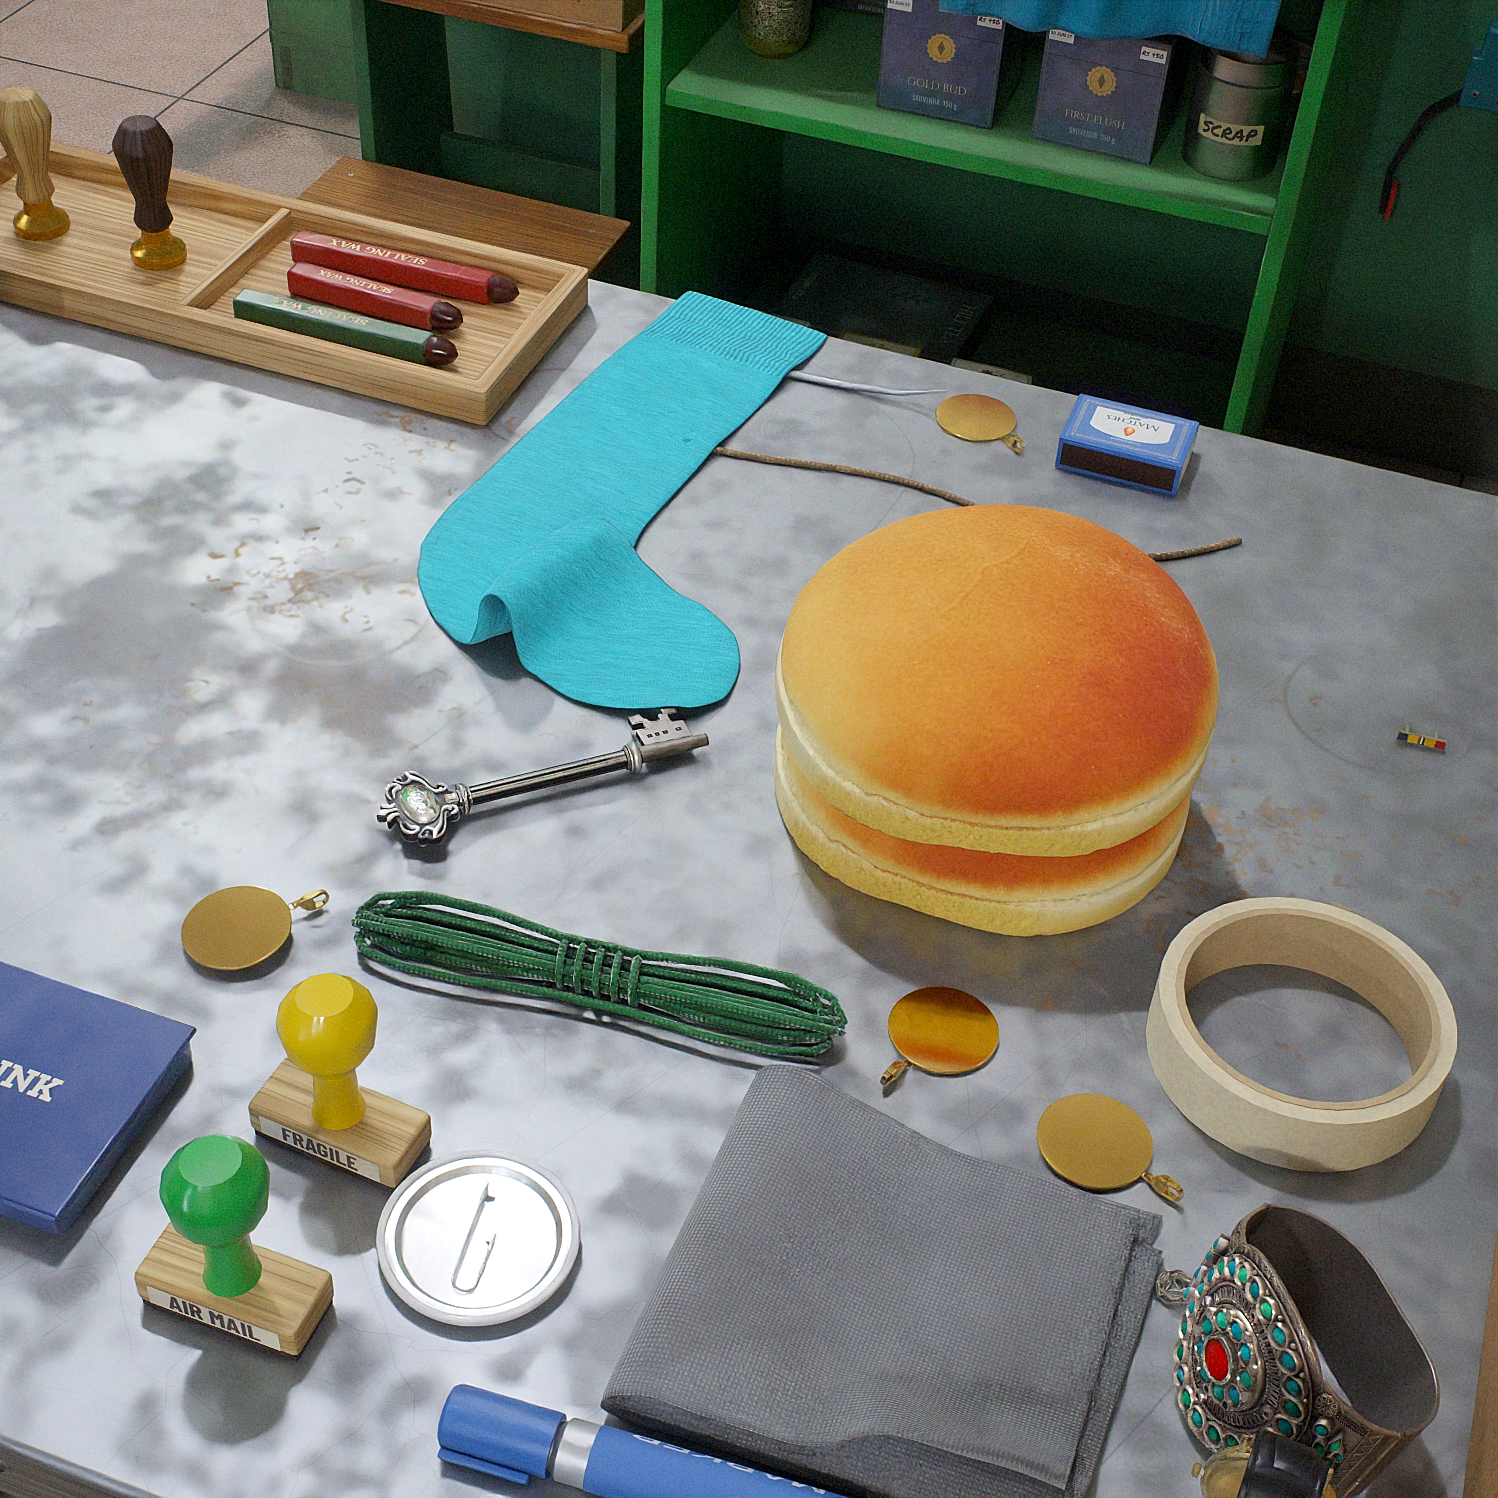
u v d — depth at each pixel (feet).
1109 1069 2.200
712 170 7.167
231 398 3.008
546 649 2.620
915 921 2.339
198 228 3.307
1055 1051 2.214
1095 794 2.174
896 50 6.351
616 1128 2.116
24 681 2.555
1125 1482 1.864
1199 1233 2.058
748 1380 1.846
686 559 2.788
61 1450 1.839
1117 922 2.352
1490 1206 2.097
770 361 3.109
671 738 2.501
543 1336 1.942
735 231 7.595
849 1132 2.068
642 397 3.032
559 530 2.700
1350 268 7.409
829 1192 2.021
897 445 3.001
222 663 2.596
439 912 2.276
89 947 2.255
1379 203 7.228
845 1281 1.970
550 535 2.684
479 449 2.946
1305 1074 2.208
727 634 2.667
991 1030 2.221
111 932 2.272
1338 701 2.643
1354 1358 1.930
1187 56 6.361
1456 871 2.435
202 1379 1.895
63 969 2.231
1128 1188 2.092
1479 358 7.450
